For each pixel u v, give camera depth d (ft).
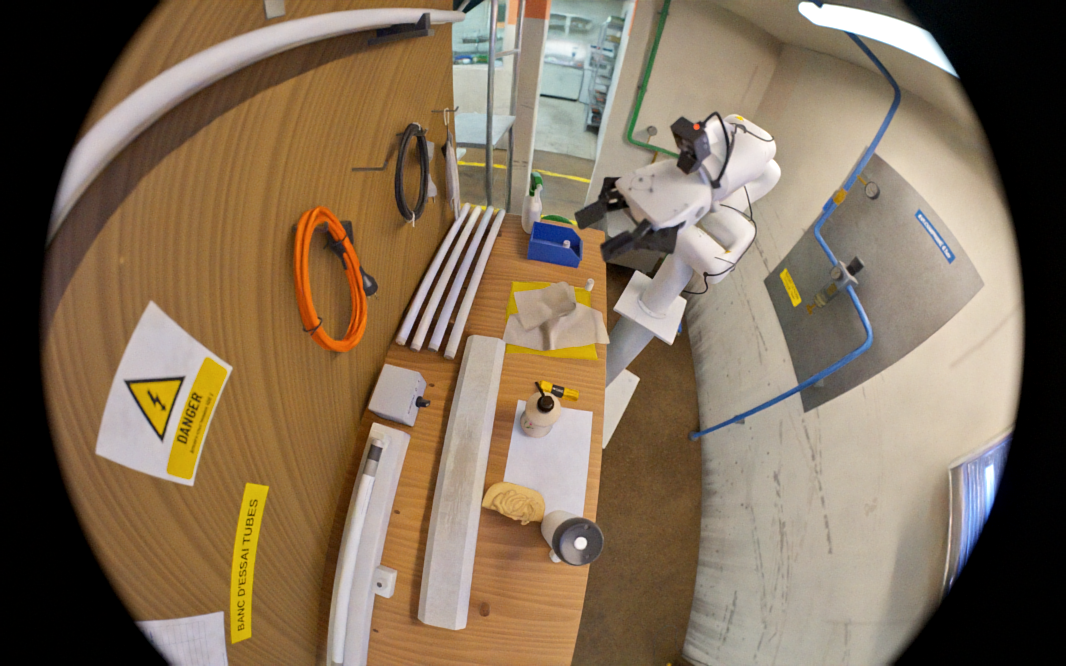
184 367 0.462
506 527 1.560
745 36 2.338
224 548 0.466
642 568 3.451
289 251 0.946
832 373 2.150
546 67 14.803
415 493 1.607
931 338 0.783
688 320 6.278
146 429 0.266
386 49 1.002
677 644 2.501
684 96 3.858
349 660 0.710
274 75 0.488
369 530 1.304
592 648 2.602
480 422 1.793
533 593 1.318
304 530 1.062
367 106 1.114
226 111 0.380
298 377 1.125
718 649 1.801
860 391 1.677
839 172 1.932
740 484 3.307
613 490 4.218
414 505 1.561
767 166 1.524
